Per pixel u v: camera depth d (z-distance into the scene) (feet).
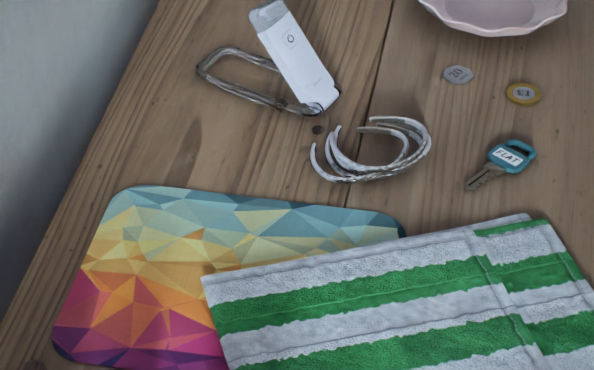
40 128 2.398
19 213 2.355
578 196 2.302
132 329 2.049
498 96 2.528
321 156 2.386
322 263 2.135
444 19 2.609
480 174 2.329
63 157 2.574
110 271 2.149
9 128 2.228
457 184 2.326
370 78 2.573
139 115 2.479
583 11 2.760
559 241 2.196
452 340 2.008
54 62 2.419
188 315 2.073
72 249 2.194
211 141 2.418
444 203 2.287
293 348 1.992
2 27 2.116
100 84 2.760
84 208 2.274
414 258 2.146
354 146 2.408
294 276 2.111
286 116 2.477
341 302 2.067
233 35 2.687
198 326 2.054
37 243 2.492
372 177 2.292
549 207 2.279
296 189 2.314
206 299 2.100
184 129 2.446
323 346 1.995
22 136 2.303
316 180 2.334
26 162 2.349
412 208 2.276
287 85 2.554
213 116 2.477
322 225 2.236
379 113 2.486
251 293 2.082
